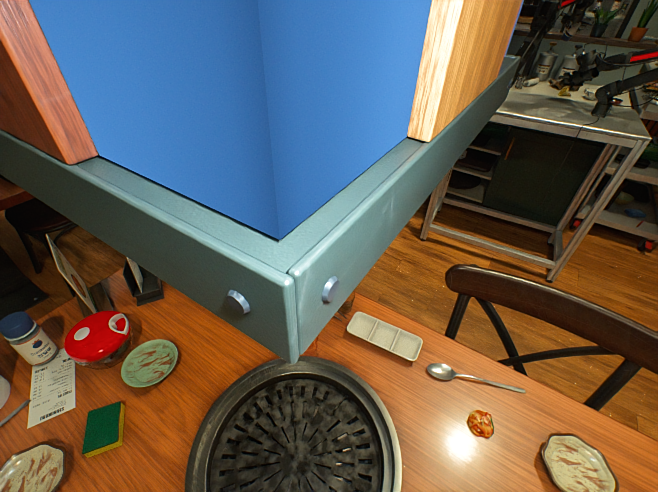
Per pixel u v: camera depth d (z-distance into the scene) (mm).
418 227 2404
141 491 572
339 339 815
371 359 776
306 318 74
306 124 62
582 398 1470
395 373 751
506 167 2243
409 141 114
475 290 812
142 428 648
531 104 1724
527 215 2338
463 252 2206
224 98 56
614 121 1560
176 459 610
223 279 73
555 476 594
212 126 61
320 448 669
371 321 846
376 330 830
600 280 2041
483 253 2204
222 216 77
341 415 720
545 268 2109
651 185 2634
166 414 669
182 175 77
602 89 1539
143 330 818
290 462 649
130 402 685
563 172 2075
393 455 626
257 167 60
